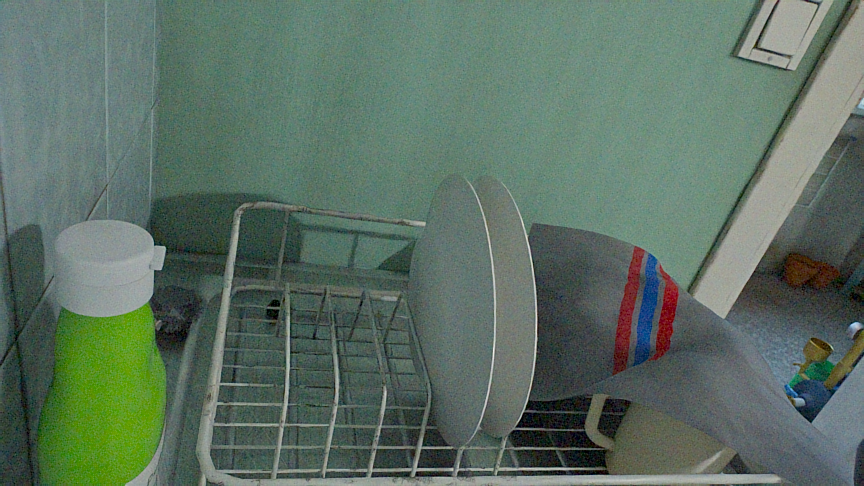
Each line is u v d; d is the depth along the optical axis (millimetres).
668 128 679
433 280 410
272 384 466
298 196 627
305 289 583
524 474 471
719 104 676
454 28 569
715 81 660
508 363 389
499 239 402
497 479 324
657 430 425
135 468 249
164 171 583
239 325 538
